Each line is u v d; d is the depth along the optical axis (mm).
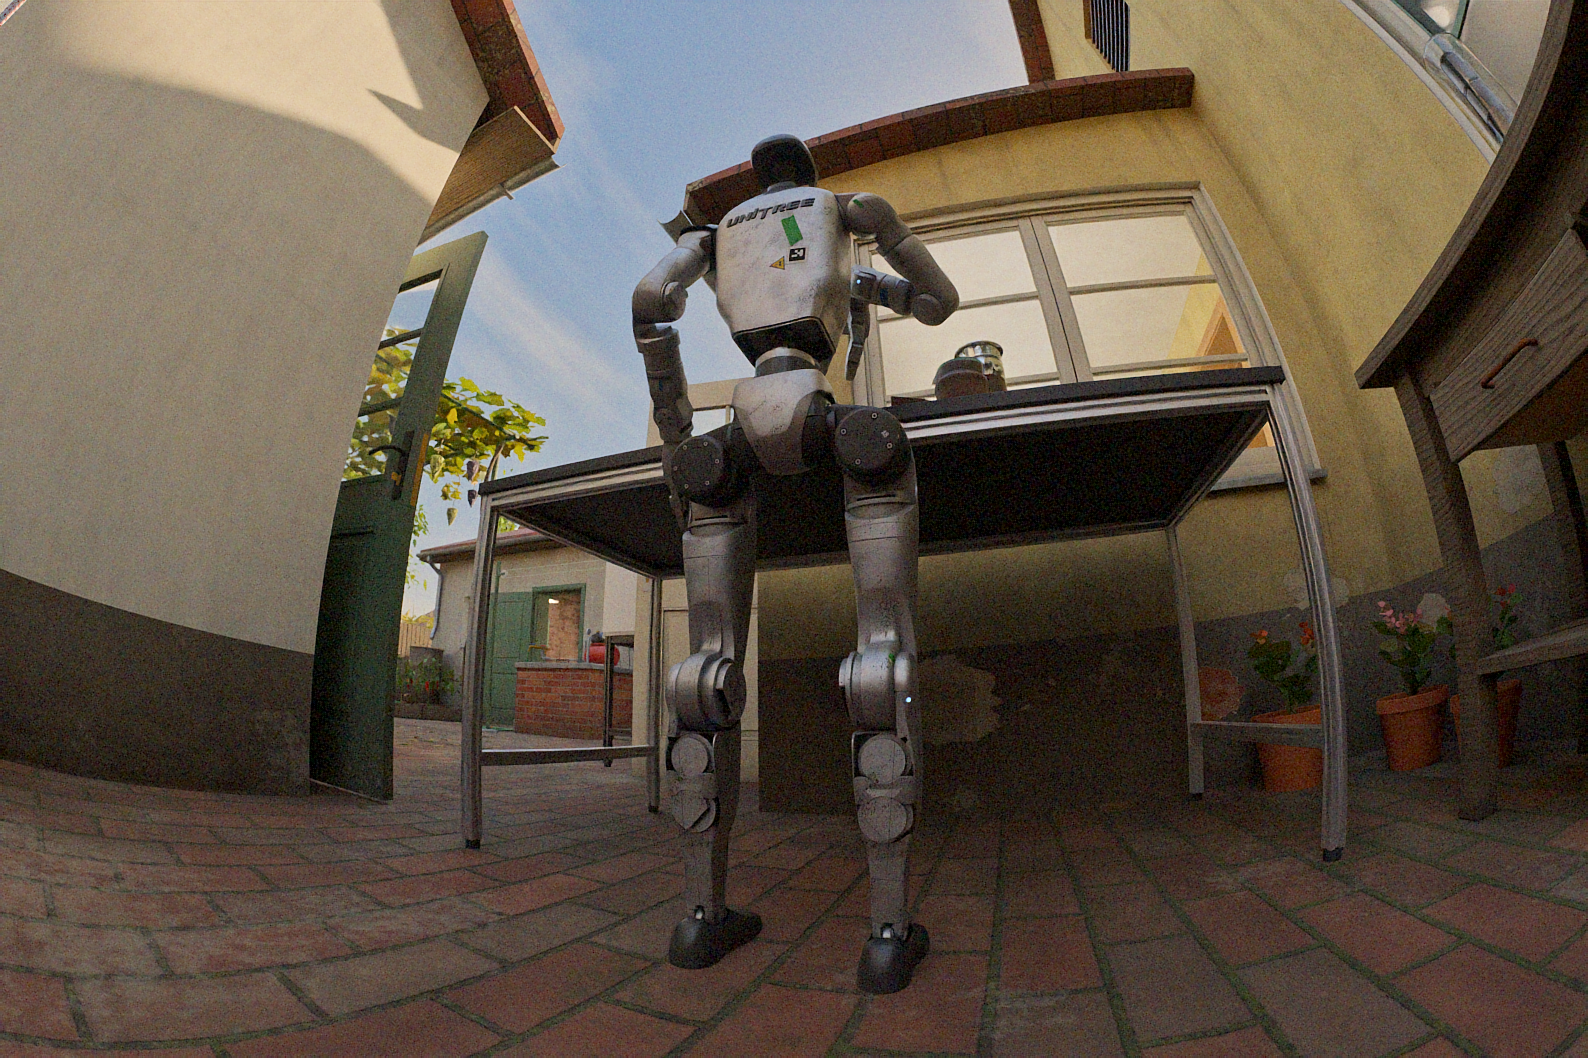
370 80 1370
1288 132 1276
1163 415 866
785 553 1789
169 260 837
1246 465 1602
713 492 811
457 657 8625
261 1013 257
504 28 1751
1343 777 593
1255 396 795
